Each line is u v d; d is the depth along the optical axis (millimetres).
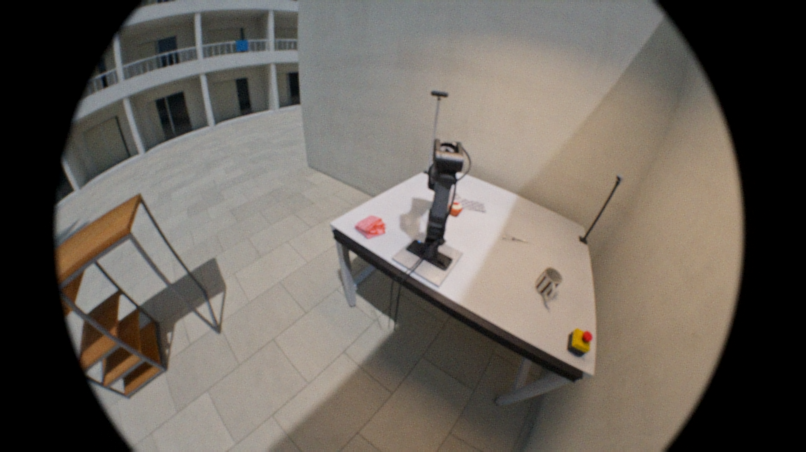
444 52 1244
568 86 880
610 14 443
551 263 840
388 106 1812
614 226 1048
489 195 1313
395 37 1375
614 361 532
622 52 535
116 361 440
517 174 1409
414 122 1741
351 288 1275
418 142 1825
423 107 1612
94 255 319
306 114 2662
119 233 421
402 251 823
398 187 1279
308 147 3028
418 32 1249
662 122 556
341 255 1066
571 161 1101
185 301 798
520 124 1216
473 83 1262
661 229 547
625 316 613
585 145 988
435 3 1030
